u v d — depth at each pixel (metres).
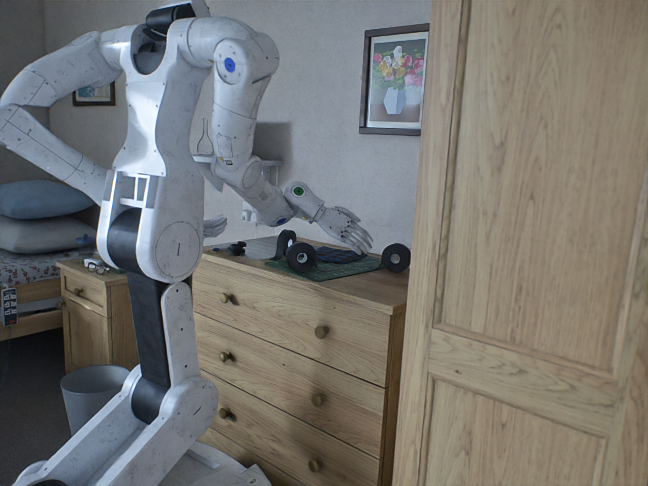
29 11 3.142
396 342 1.275
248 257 1.623
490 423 0.968
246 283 1.558
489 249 0.930
